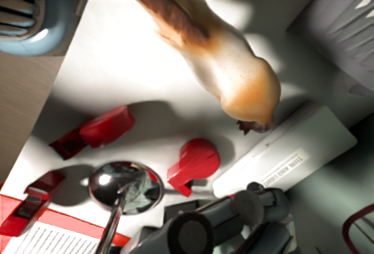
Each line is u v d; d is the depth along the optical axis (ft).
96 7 0.657
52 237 1.232
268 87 0.409
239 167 0.960
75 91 0.791
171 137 0.922
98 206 1.046
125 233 1.264
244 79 0.393
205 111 0.865
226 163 1.019
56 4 2.040
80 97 0.804
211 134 0.926
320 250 0.791
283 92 0.840
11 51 2.253
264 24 0.707
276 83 0.425
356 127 0.946
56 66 3.031
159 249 0.243
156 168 1.011
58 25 2.140
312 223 0.863
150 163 0.992
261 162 0.903
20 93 3.212
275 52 0.757
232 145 0.964
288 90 0.837
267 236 0.313
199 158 0.876
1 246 1.233
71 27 2.282
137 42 0.713
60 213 1.138
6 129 3.513
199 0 0.337
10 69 3.032
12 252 1.267
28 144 0.901
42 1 1.973
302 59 0.776
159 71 0.769
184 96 0.826
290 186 0.991
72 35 2.391
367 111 0.908
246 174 0.935
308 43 0.748
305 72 0.802
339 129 0.834
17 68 3.027
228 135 0.934
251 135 0.941
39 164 0.959
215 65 0.393
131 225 1.228
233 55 0.383
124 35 0.700
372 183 0.779
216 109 0.863
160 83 0.793
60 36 2.225
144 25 0.688
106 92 0.799
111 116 0.658
